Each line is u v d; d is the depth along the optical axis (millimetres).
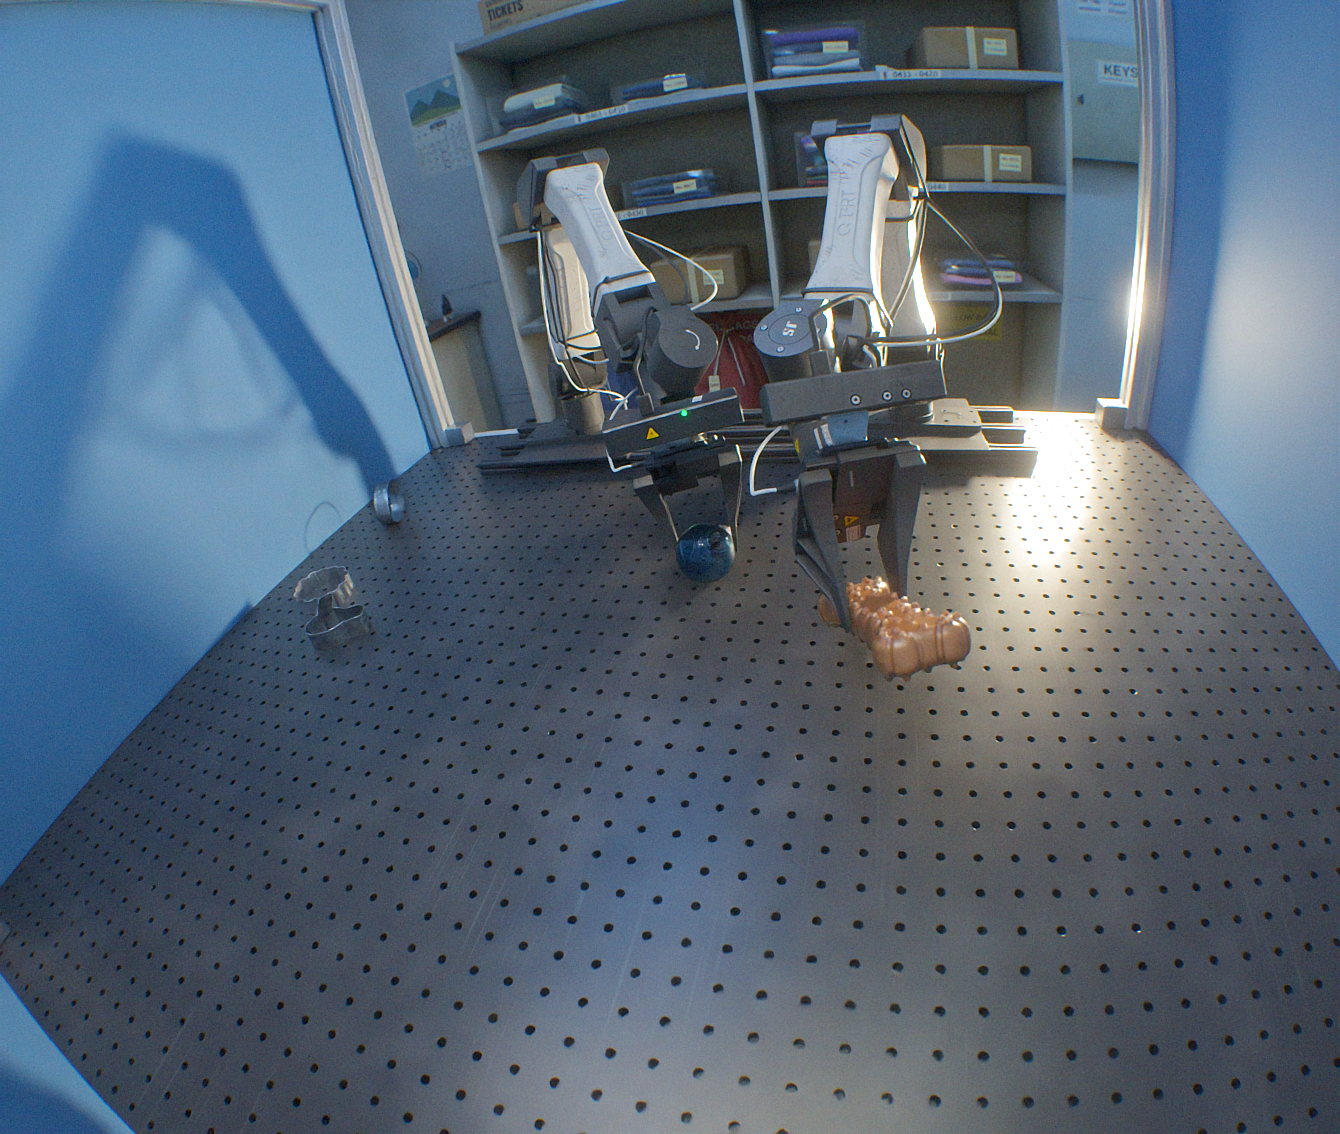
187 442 649
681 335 547
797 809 403
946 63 1391
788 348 423
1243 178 421
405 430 1072
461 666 590
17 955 325
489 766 479
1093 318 2038
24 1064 193
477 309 2721
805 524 457
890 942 312
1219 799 317
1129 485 658
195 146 575
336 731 537
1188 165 522
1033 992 264
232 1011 309
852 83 1561
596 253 614
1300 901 238
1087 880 307
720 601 609
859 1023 277
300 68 701
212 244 638
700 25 1793
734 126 2006
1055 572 552
